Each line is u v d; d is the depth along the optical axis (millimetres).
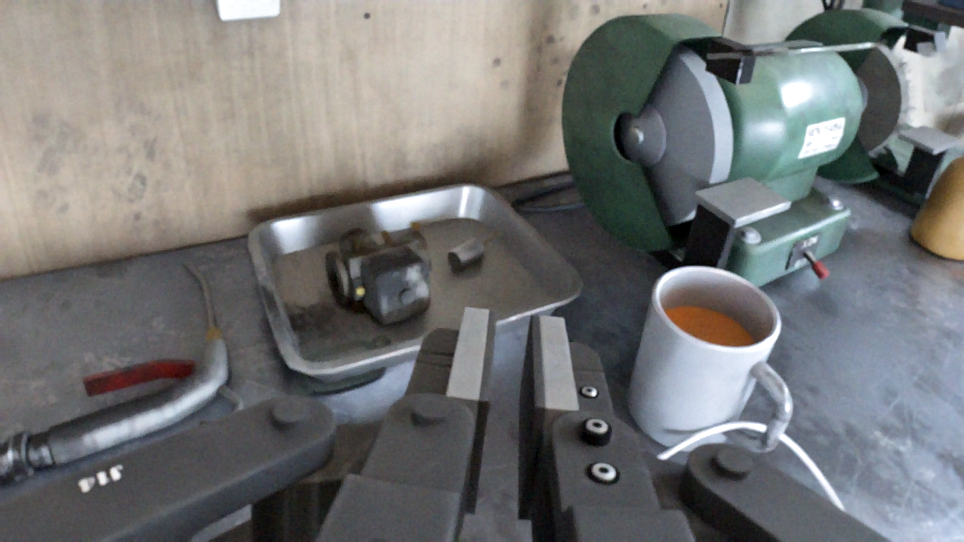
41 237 447
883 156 603
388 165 580
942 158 540
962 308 490
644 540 53
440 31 549
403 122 569
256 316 441
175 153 477
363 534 51
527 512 89
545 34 605
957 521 307
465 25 558
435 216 577
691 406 336
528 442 90
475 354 101
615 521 56
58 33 398
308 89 512
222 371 368
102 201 461
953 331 461
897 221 632
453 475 68
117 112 441
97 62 420
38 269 455
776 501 66
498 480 331
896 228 618
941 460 344
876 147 579
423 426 77
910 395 396
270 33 477
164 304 440
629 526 55
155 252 501
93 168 448
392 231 557
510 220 546
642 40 432
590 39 487
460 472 69
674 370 334
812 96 478
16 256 442
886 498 320
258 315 442
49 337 392
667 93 441
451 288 488
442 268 512
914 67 1037
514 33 587
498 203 565
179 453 65
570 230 584
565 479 69
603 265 534
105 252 479
